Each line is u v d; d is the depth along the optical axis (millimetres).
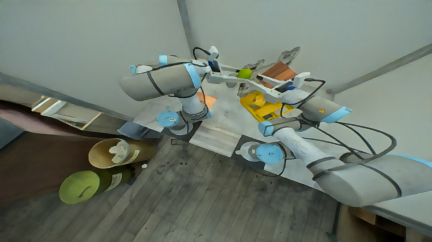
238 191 1282
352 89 648
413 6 351
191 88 289
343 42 493
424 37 402
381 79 531
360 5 383
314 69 657
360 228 1084
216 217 1190
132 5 402
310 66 648
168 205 1228
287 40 561
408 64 464
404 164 188
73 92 383
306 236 1136
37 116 1050
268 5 462
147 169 1364
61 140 833
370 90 551
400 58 477
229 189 1288
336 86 716
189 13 596
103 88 456
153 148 1395
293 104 306
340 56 549
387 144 395
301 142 270
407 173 176
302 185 1310
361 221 1104
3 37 241
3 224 1159
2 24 233
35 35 271
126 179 1217
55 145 843
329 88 748
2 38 240
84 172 943
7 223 1162
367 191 164
